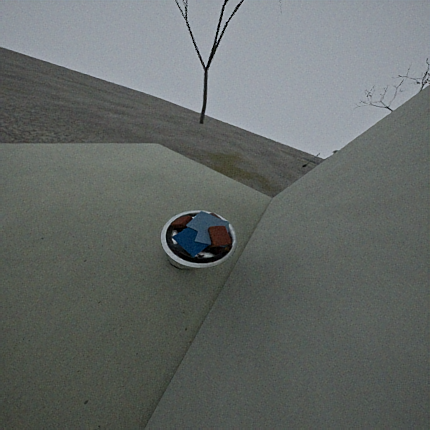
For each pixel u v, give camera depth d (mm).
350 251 323
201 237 318
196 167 2108
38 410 362
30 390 380
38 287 549
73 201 935
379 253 270
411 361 154
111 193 1105
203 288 725
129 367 458
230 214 1351
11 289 523
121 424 379
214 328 506
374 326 198
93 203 970
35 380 394
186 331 570
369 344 188
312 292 316
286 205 1086
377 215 345
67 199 934
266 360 275
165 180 1519
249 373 281
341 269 305
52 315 501
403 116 701
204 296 696
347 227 392
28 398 371
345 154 950
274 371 250
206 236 324
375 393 156
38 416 356
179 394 383
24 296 518
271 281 465
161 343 522
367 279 251
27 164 1095
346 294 258
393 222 298
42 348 439
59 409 371
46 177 1041
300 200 914
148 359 483
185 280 731
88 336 485
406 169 393
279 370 245
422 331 164
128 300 597
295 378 219
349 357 193
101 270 658
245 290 549
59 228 761
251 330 365
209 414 278
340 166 836
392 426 135
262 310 392
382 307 207
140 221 962
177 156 2261
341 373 187
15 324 461
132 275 678
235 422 234
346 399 167
